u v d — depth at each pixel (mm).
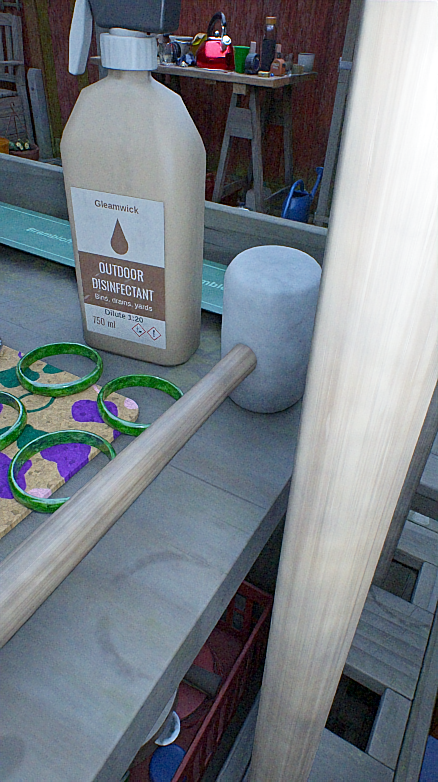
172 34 3000
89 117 343
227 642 854
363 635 507
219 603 287
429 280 76
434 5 58
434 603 539
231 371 331
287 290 317
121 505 267
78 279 416
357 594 124
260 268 334
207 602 268
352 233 77
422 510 728
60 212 684
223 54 2537
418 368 85
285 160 3011
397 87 64
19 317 491
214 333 485
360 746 821
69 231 622
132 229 370
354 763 421
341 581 119
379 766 420
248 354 343
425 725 446
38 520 303
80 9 323
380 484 101
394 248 74
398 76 64
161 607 263
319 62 2851
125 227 371
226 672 816
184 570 281
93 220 377
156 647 247
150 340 421
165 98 331
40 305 512
